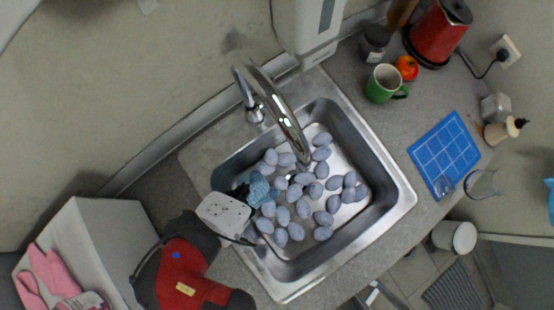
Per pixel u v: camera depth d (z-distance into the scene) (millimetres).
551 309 602
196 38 363
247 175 662
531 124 540
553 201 457
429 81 654
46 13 142
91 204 385
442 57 603
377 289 1200
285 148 798
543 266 685
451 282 1326
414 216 582
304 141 299
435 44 565
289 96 648
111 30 236
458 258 1358
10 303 243
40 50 168
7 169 225
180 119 549
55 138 291
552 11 266
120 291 316
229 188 754
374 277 556
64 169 364
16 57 142
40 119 238
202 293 273
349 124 649
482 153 607
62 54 201
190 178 611
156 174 619
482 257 1297
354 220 716
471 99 642
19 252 378
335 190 739
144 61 327
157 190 611
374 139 621
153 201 605
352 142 699
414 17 703
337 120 702
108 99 332
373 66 664
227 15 360
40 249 319
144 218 560
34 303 277
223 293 281
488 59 598
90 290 290
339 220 751
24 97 189
